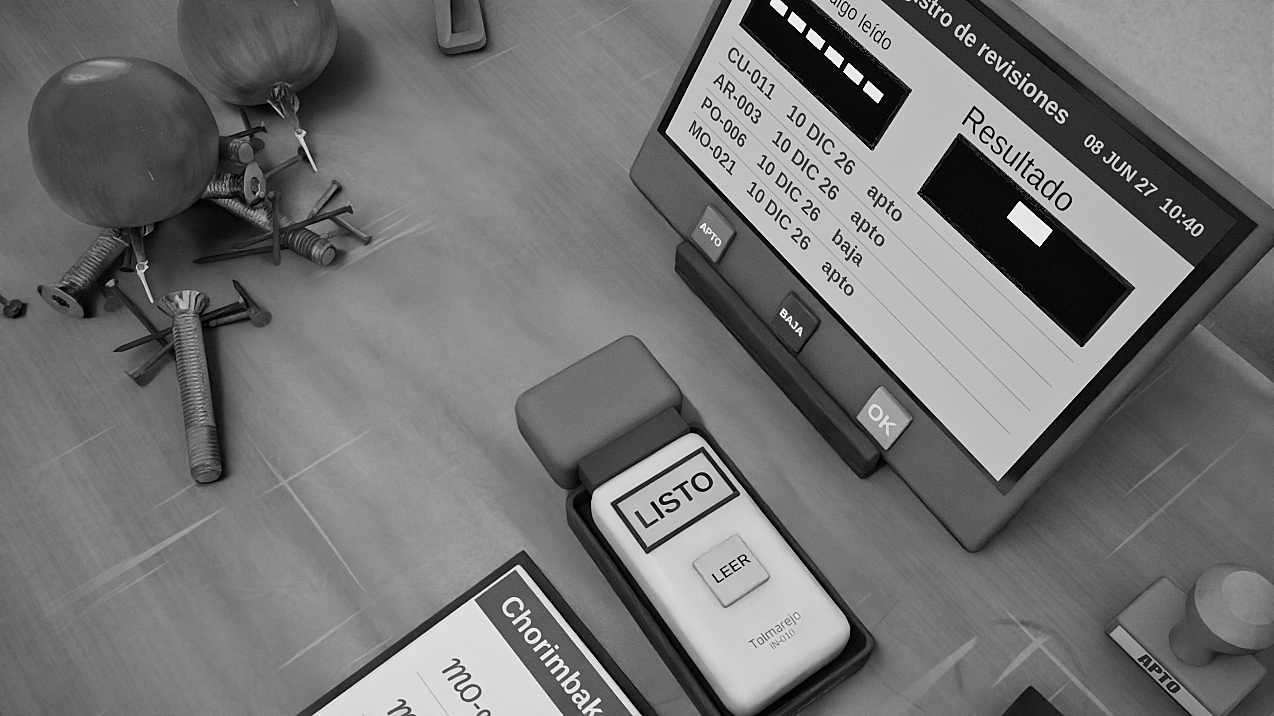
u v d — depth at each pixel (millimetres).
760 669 442
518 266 581
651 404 497
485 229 593
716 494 479
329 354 553
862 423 514
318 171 611
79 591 491
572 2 680
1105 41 562
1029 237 446
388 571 497
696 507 475
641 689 473
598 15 675
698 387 546
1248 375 554
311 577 495
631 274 580
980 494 482
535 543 505
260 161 614
